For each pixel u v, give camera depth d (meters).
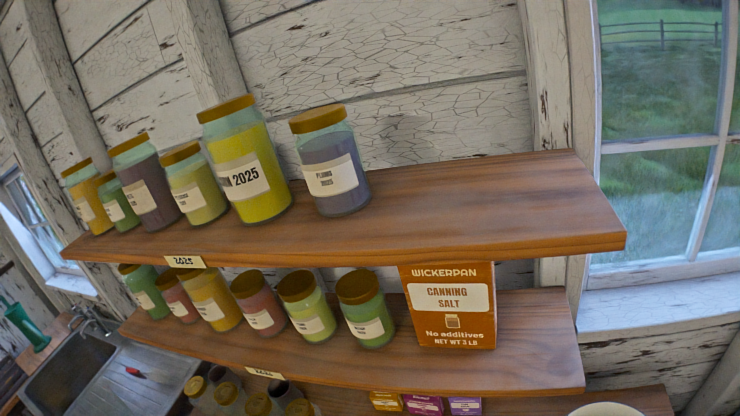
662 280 0.631
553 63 0.397
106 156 0.805
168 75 0.641
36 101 0.815
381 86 0.566
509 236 0.304
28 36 0.547
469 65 0.515
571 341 0.466
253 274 0.614
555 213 0.317
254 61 0.586
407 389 0.476
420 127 0.590
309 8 0.515
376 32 0.518
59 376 1.187
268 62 0.582
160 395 0.948
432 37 0.504
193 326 0.699
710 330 0.673
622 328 0.579
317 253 0.358
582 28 0.361
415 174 0.480
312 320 0.560
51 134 0.862
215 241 0.440
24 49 0.690
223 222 0.493
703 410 0.751
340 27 0.524
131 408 0.898
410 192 0.433
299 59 0.568
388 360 0.528
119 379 1.030
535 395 0.423
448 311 0.476
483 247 0.306
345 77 0.570
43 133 0.874
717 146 0.464
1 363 1.325
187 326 0.702
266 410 0.729
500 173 0.422
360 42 0.532
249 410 0.727
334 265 0.362
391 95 0.573
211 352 0.614
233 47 0.578
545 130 0.447
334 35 0.534
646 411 0.617
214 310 0.629
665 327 0.553
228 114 0.382
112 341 1.244
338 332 0.609
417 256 0.329
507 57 0.493
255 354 0.593
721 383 0.685
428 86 0.560
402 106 0.577
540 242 0.289
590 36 0.363
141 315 0.773
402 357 0.528
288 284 0.563
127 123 0.743
